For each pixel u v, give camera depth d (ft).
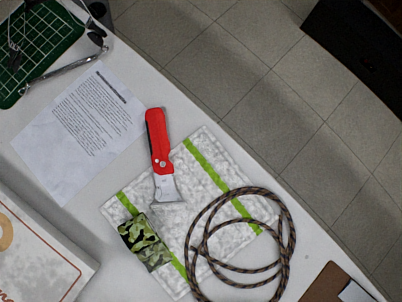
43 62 2.246
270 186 2.225
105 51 2.184
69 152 2.232
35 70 2.244
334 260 2.208
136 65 2.252
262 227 2.203
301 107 4.683
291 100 4.686
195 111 2.241
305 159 4.659
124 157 2.232
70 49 2.257
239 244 2.199
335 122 4.676
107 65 2.252
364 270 4.605
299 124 4.675
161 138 2.156
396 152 4.662
